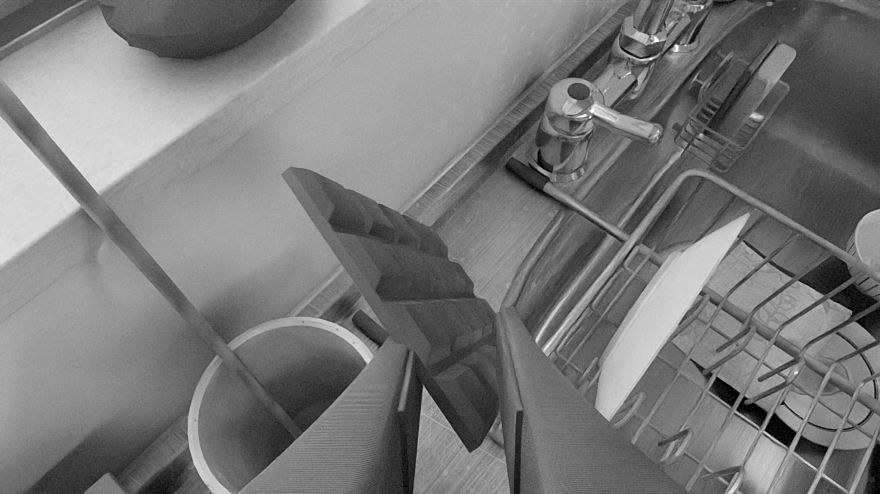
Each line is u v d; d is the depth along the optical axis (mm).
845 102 652
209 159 217
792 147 707
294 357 280
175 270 248
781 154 702
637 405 301
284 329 247
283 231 299
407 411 92
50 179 189
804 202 667
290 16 230
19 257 175
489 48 363
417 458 349
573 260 594
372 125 306
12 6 223
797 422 522
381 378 96
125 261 220
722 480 336
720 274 591
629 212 654
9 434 224
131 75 213
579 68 488
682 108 599
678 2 493
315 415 354
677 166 690
